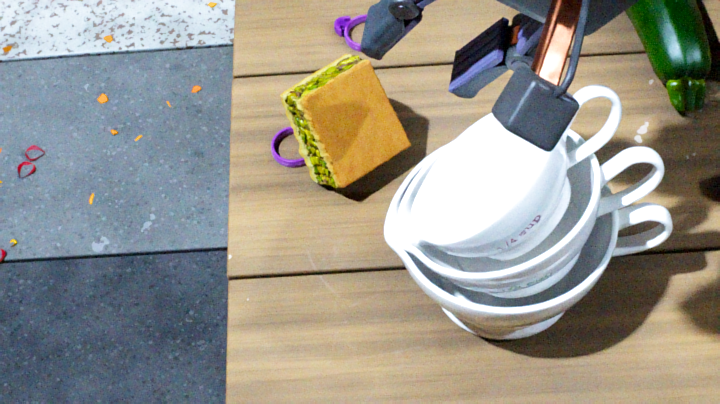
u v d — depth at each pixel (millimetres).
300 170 851
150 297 1747
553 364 767
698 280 791
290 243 821
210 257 1775
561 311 735
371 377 769
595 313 783
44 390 1681
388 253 813
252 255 818
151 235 1799
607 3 646
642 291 789
